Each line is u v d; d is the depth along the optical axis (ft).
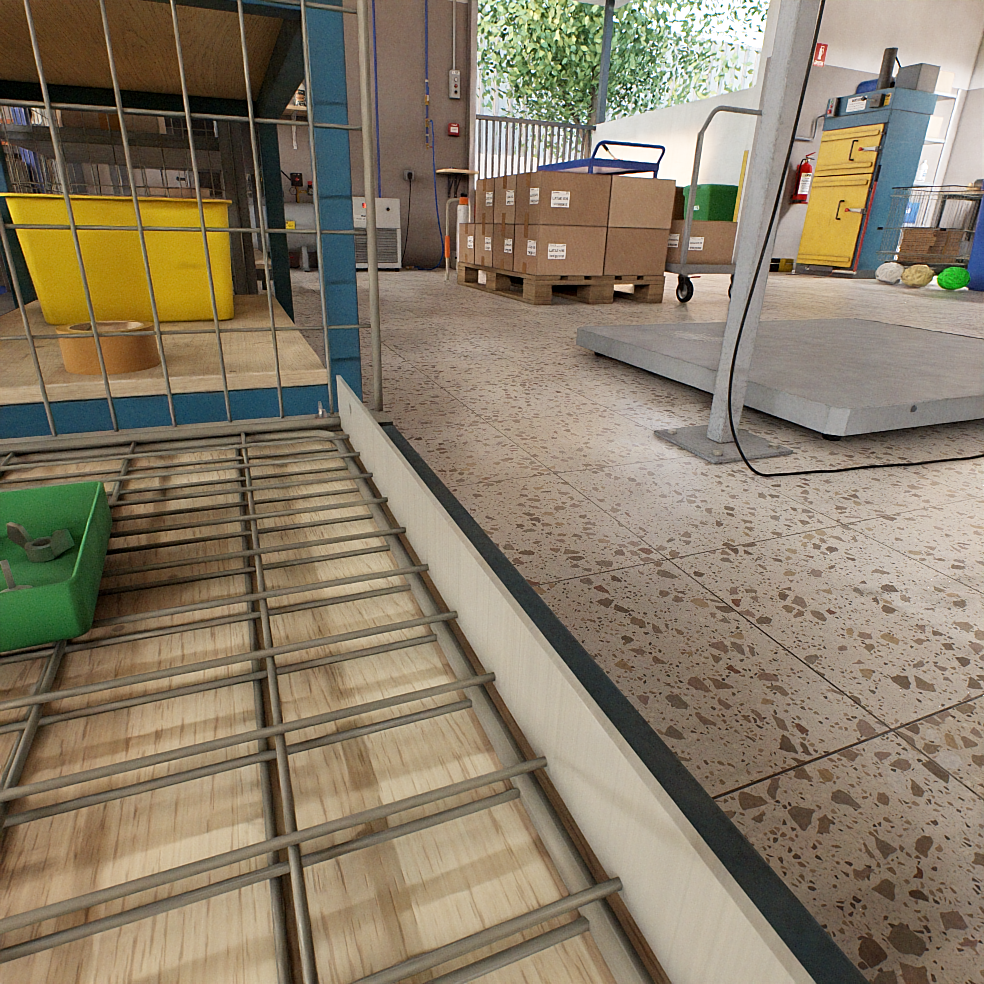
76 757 0.800
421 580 1.168
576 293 11.801
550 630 1.074
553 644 1.038
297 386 2.529
